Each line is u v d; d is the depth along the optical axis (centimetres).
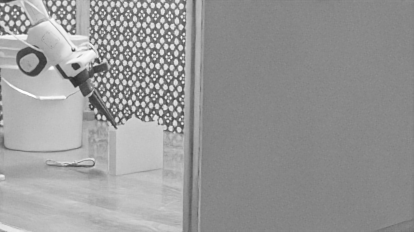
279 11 186.3
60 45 272.1
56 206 238.0
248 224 186.6
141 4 370.9
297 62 192.1
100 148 325.8
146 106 373.9
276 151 190.4
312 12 193.9
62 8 386.7
